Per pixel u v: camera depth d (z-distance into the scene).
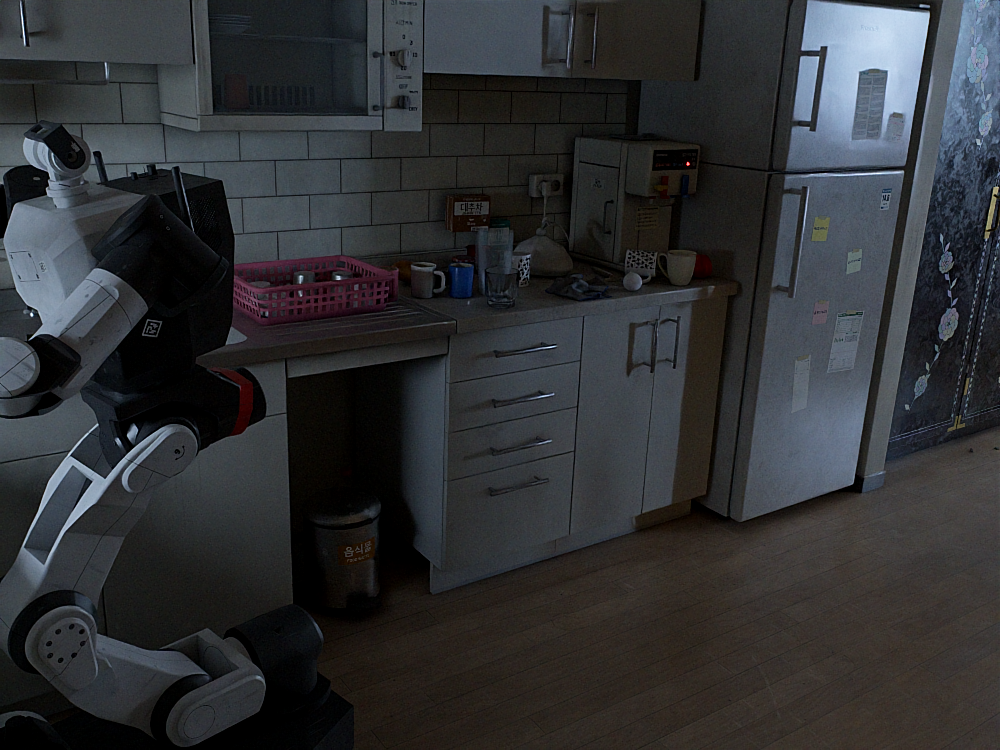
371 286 2.501
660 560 3.016
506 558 2.902
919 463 3.865
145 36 2.098
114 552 1.625
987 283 3.841
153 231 1.326
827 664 2.513
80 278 1.404
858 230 3.127
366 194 2.848
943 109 3.212
